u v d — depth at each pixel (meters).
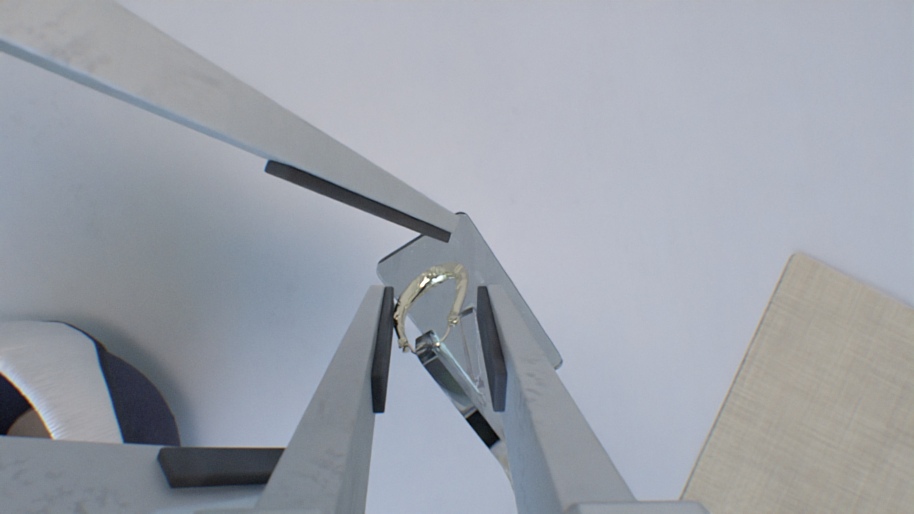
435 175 0.441
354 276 0.436
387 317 0.101
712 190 0.450
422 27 0.444
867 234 0.455
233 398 0.429
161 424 0.356
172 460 0.074
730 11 0.455
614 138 0.448
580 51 0.449
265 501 0.052
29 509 0.058
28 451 0.067
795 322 0.446
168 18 0.436
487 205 0.442
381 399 0.086
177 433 0.376
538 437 0.062
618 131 0.449
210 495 0.072
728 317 0.448
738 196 0.451
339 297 0.435
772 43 0.456
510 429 0.082
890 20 0.461
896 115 0.459
